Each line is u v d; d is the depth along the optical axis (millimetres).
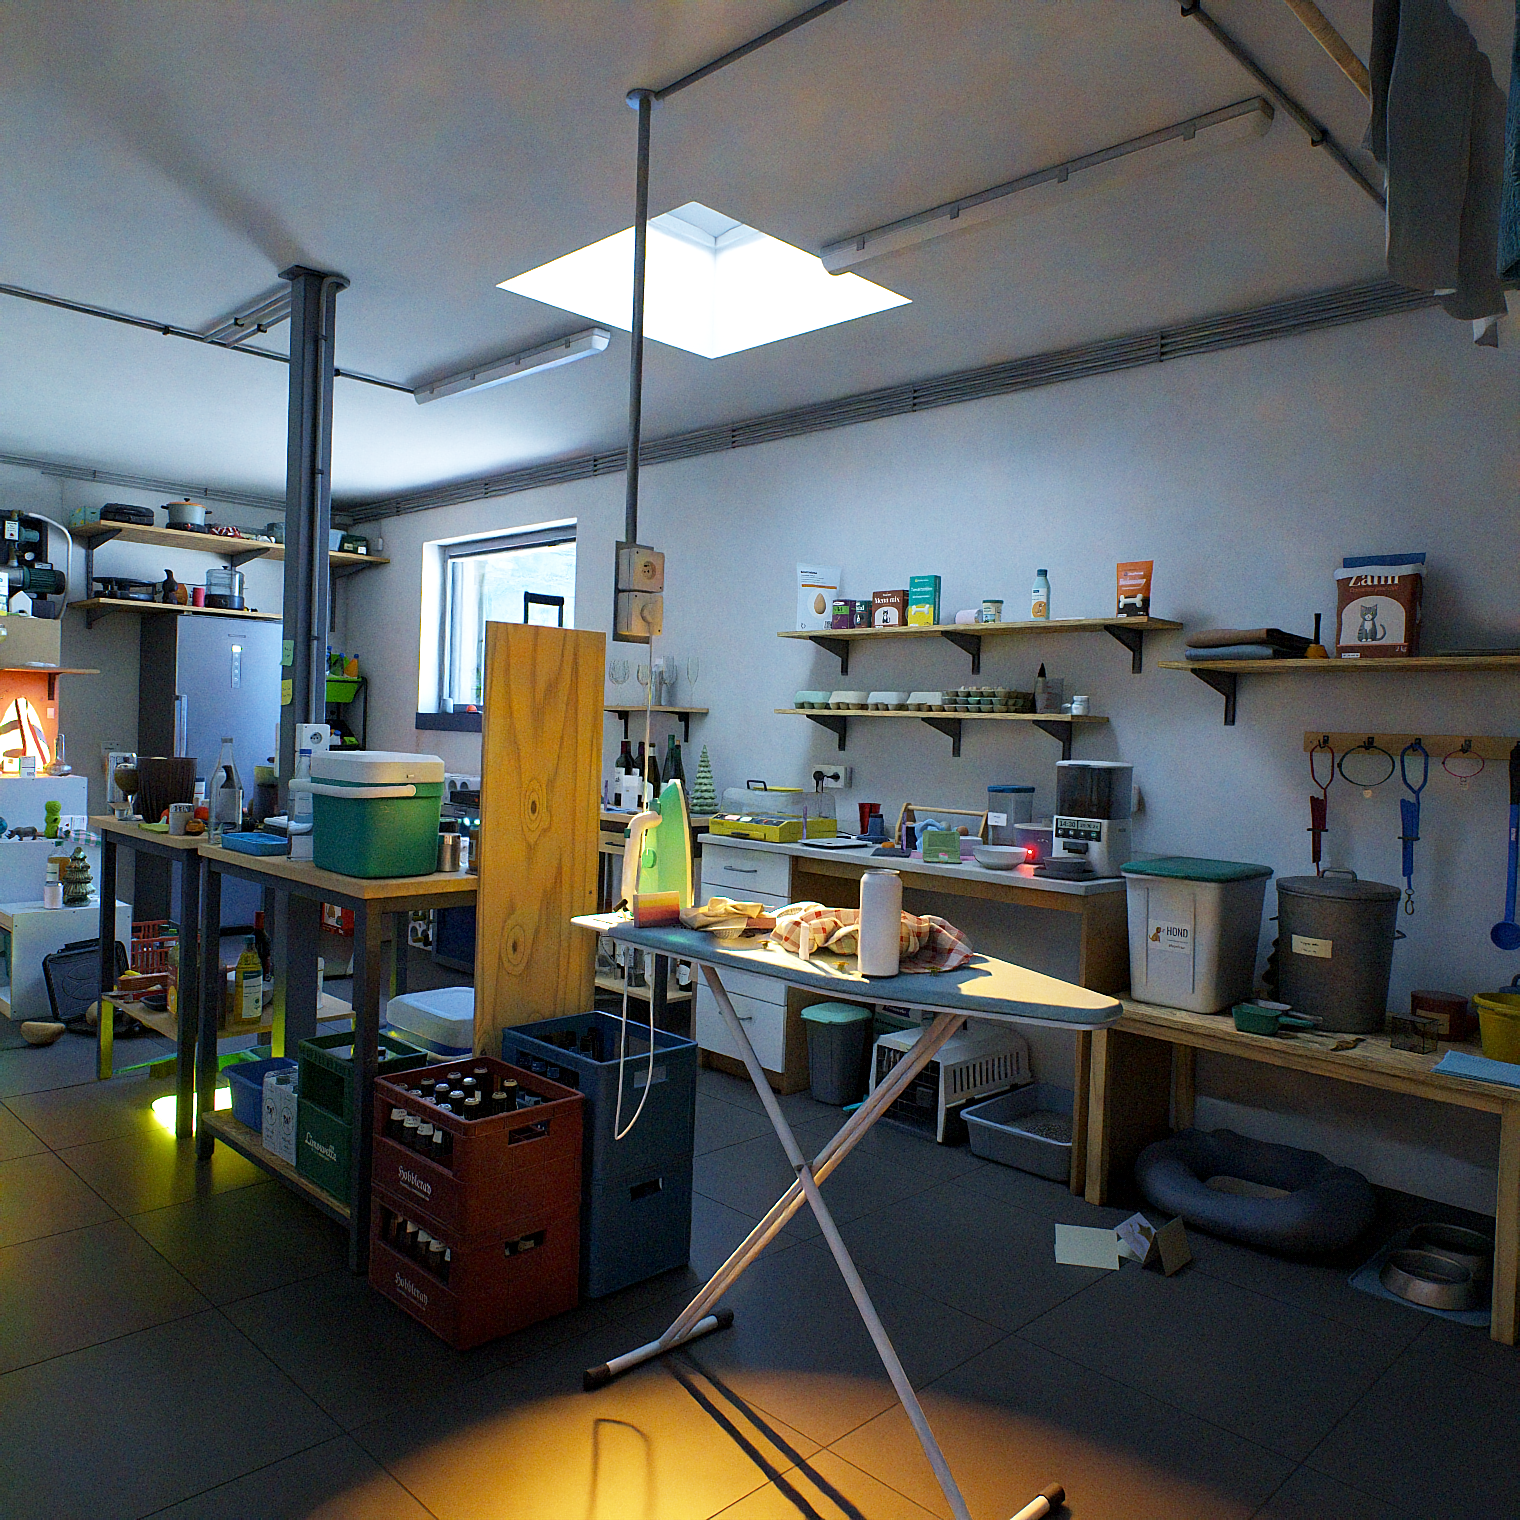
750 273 4112
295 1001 3599
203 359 4481
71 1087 3962
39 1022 4458
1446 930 3194
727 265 4194
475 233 3223
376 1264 2627
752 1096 4125
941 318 3754
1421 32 1412
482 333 4061
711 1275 2773
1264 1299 2752
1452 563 3191
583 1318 2552
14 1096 3851
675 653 5420
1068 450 4010
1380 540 3318
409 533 7136
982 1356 2455
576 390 4722
